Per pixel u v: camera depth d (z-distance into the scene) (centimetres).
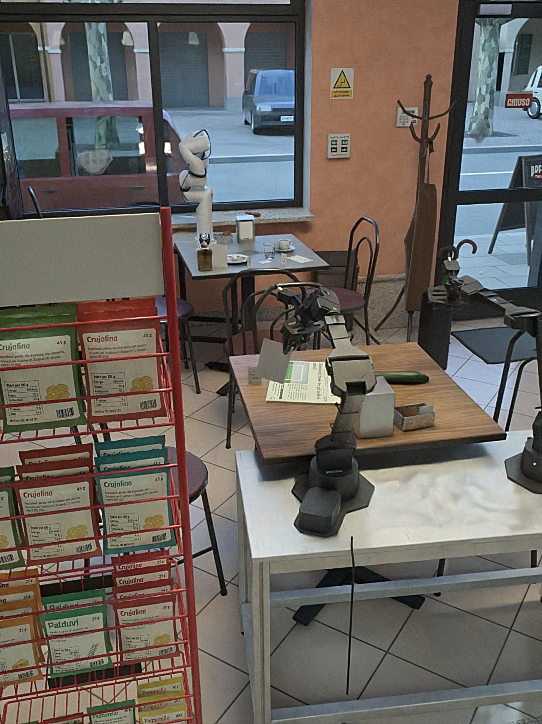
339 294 404.4
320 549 164.6
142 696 168.6
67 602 150.8
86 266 116.7
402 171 478.8
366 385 154.8
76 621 146.6
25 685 211.6
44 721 152.3
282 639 227.5
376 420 196.1
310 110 451.0
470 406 215.1
